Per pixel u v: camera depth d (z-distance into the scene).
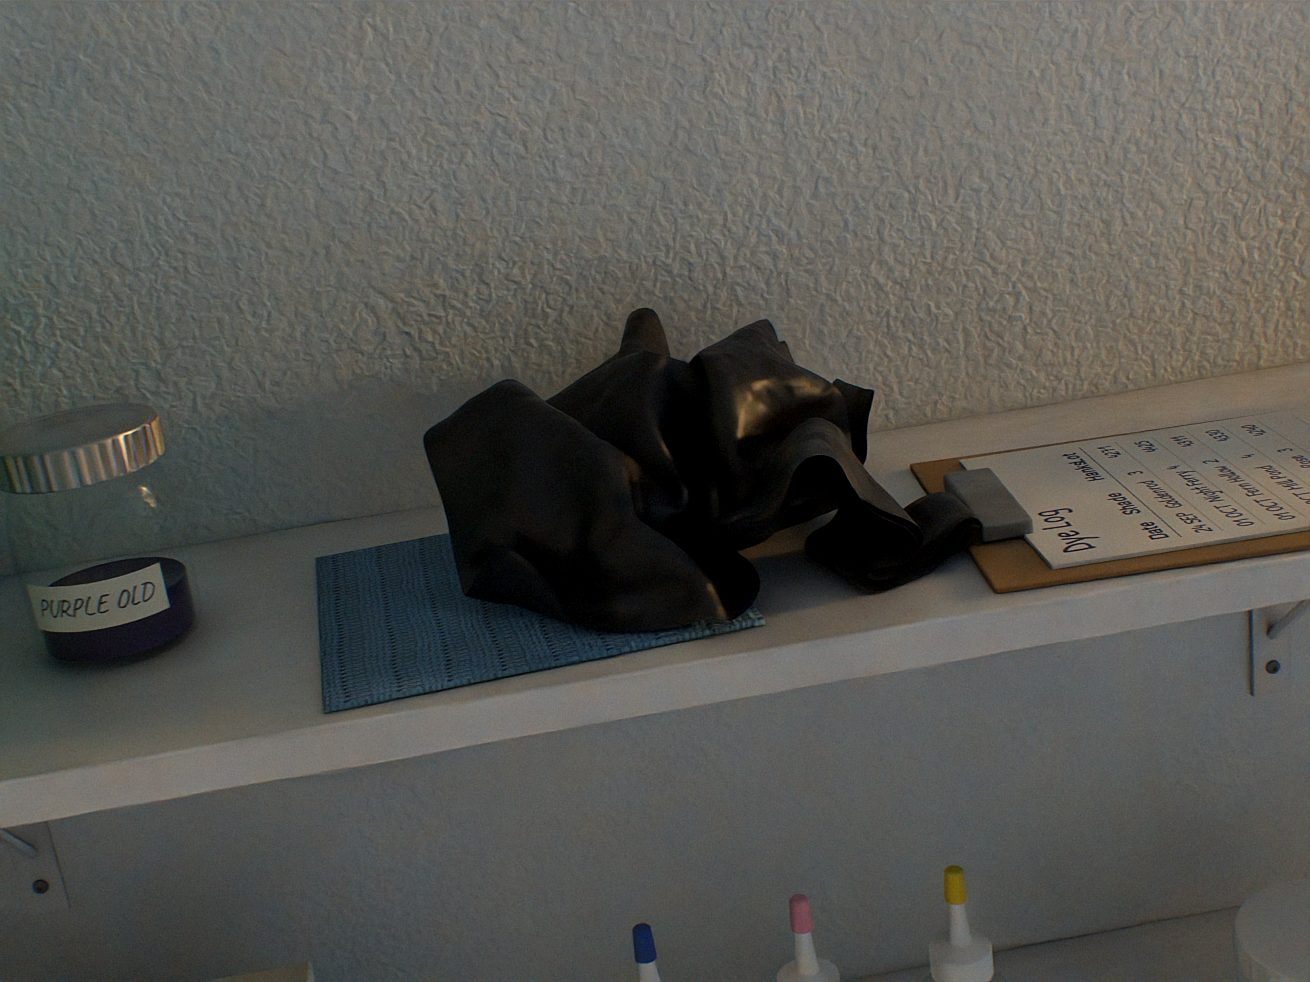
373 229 0.807
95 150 0.781
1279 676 0.938
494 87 0.794
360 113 0.790
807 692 0.911
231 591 0.770
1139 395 0.868
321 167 0.795
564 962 0.943
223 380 0.820
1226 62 0.834
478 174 0.805
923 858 0.952
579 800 0.914
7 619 0.773
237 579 0.784
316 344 0.821
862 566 0.671
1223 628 0.930
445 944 0.930
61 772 0.616
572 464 0.675
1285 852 0.981
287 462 0.837
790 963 0.820
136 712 0.656
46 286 0.796
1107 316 0.867
